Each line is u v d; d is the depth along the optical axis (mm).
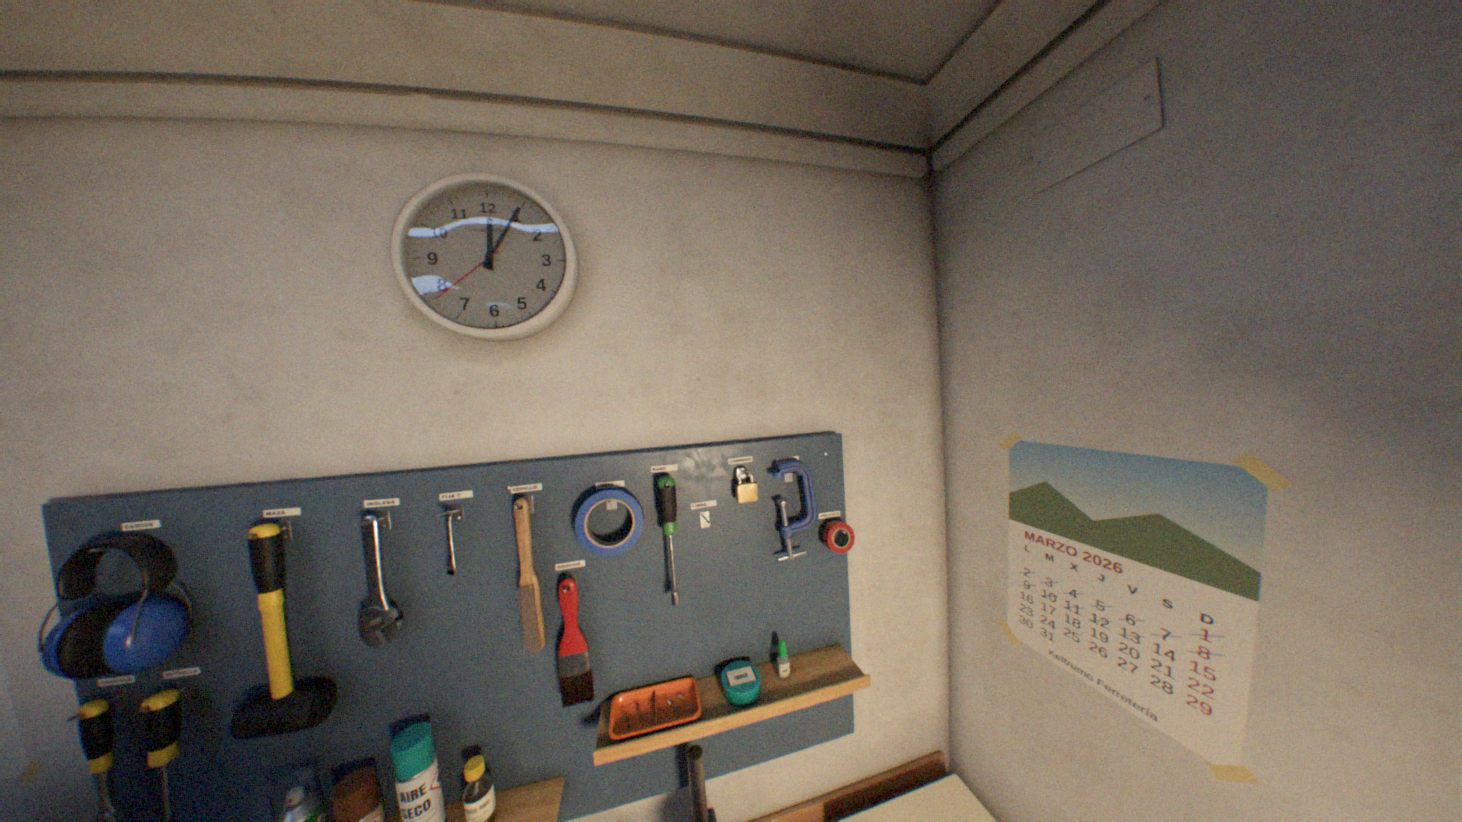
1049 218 558
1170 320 432
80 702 424
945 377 786
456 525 543
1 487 420
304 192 508
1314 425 330
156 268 464
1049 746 603
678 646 633
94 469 449
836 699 716
